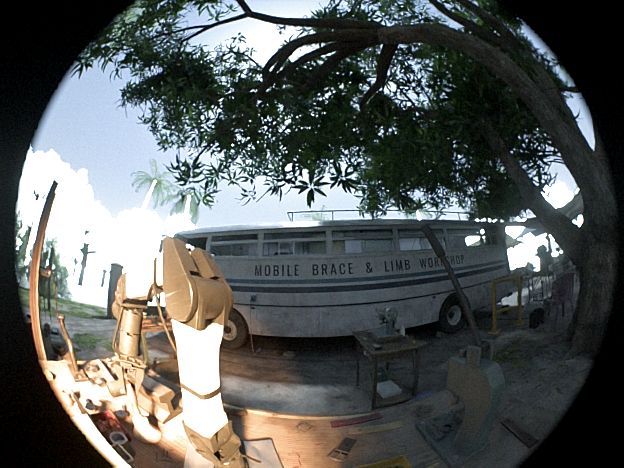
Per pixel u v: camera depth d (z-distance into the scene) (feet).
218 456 0.314
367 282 10.313
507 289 9.238
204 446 0.306
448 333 9.374
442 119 5.831
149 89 5.462
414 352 7.808
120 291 0.625
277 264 10.836
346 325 9.534
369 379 4.802
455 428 0.482
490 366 0.463
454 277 0.967
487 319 8.982
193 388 0.465
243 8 2.250
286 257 10.954
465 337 7.455
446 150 6.499
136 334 0.672
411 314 9.478
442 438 0.448
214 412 0.467
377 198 17.046
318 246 11.433
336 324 9.576
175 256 0.582
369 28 2.764
